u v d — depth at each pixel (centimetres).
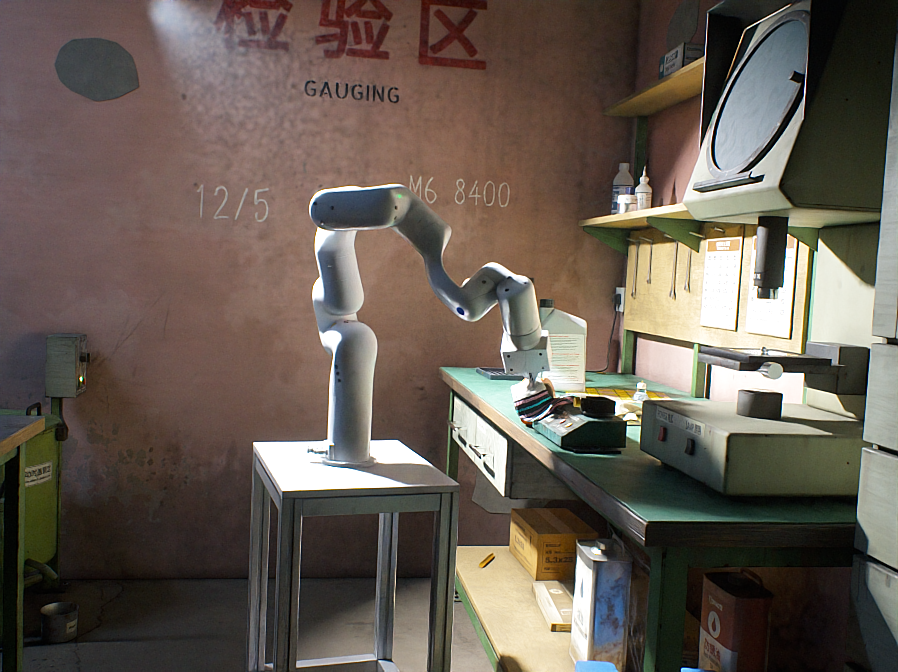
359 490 174.3
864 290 146.9
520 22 316.8
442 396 323.1
